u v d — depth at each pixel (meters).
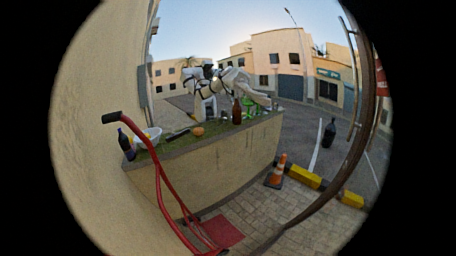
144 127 1.376
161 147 0.465
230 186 0.873
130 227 0.091
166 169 0.468
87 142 0.085
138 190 0.366
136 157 0.372
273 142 1.137
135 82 0.993
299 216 0.322
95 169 0.093
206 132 0.605
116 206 0.106
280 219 0.603
